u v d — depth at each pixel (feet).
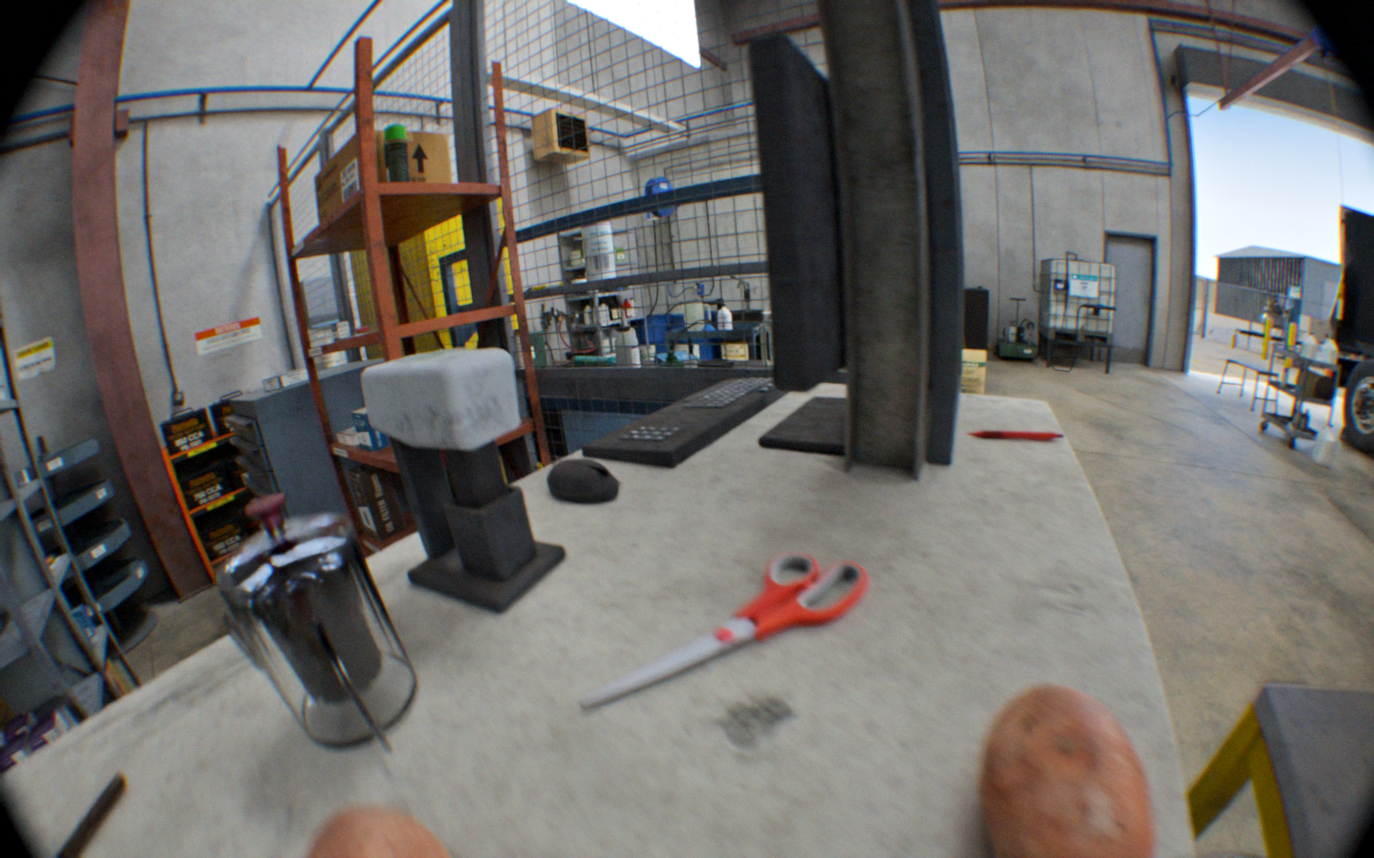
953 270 1.462
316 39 7.445
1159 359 18.667
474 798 0.638
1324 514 5.141
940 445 1.703
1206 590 4.691
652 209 4.129
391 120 10.105
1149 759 0.505
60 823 0.295
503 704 0.840
